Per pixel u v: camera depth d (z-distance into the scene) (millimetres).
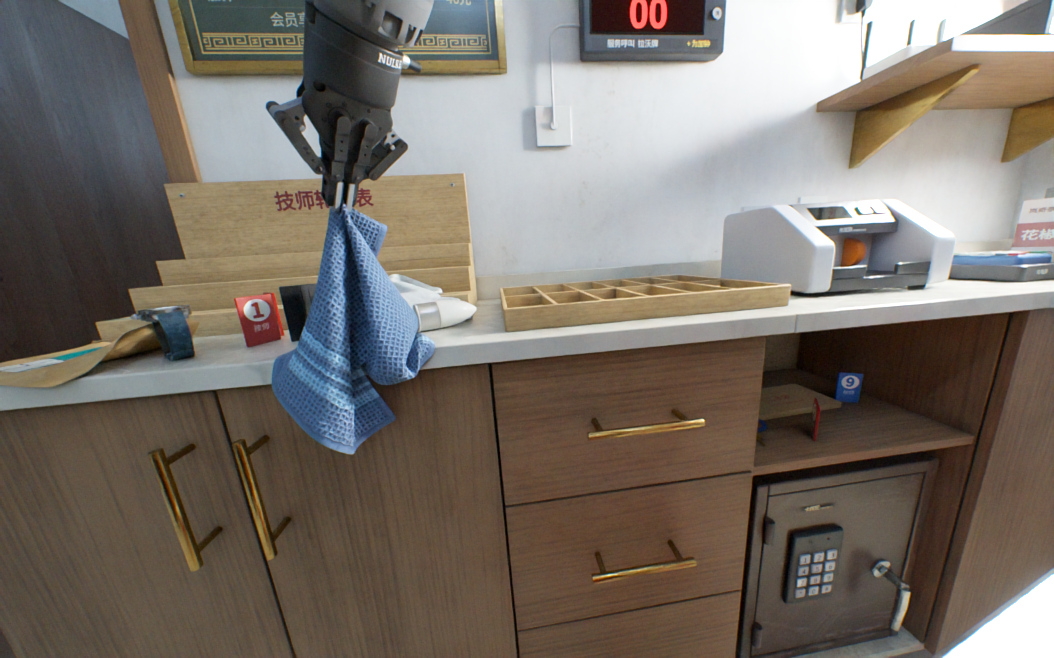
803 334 907
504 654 532
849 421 654
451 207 723
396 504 451
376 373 344
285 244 698
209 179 681
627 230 810
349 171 340
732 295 473
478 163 737
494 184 750
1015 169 905
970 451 593
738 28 743
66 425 378
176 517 373
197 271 634
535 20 692
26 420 372
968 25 805
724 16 701
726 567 551
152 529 417
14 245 1016
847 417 668
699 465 499
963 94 751
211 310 587
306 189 681
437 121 709
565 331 422
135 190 1348
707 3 692
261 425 405
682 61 743
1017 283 555
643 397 462
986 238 941
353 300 376
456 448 444
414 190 707
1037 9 593
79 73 1198
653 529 515
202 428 398
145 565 426
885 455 570
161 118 640
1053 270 563
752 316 439
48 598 419
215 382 369
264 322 463
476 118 717
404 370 341
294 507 434
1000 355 551
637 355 447
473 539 478
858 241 611
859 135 812
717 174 808
